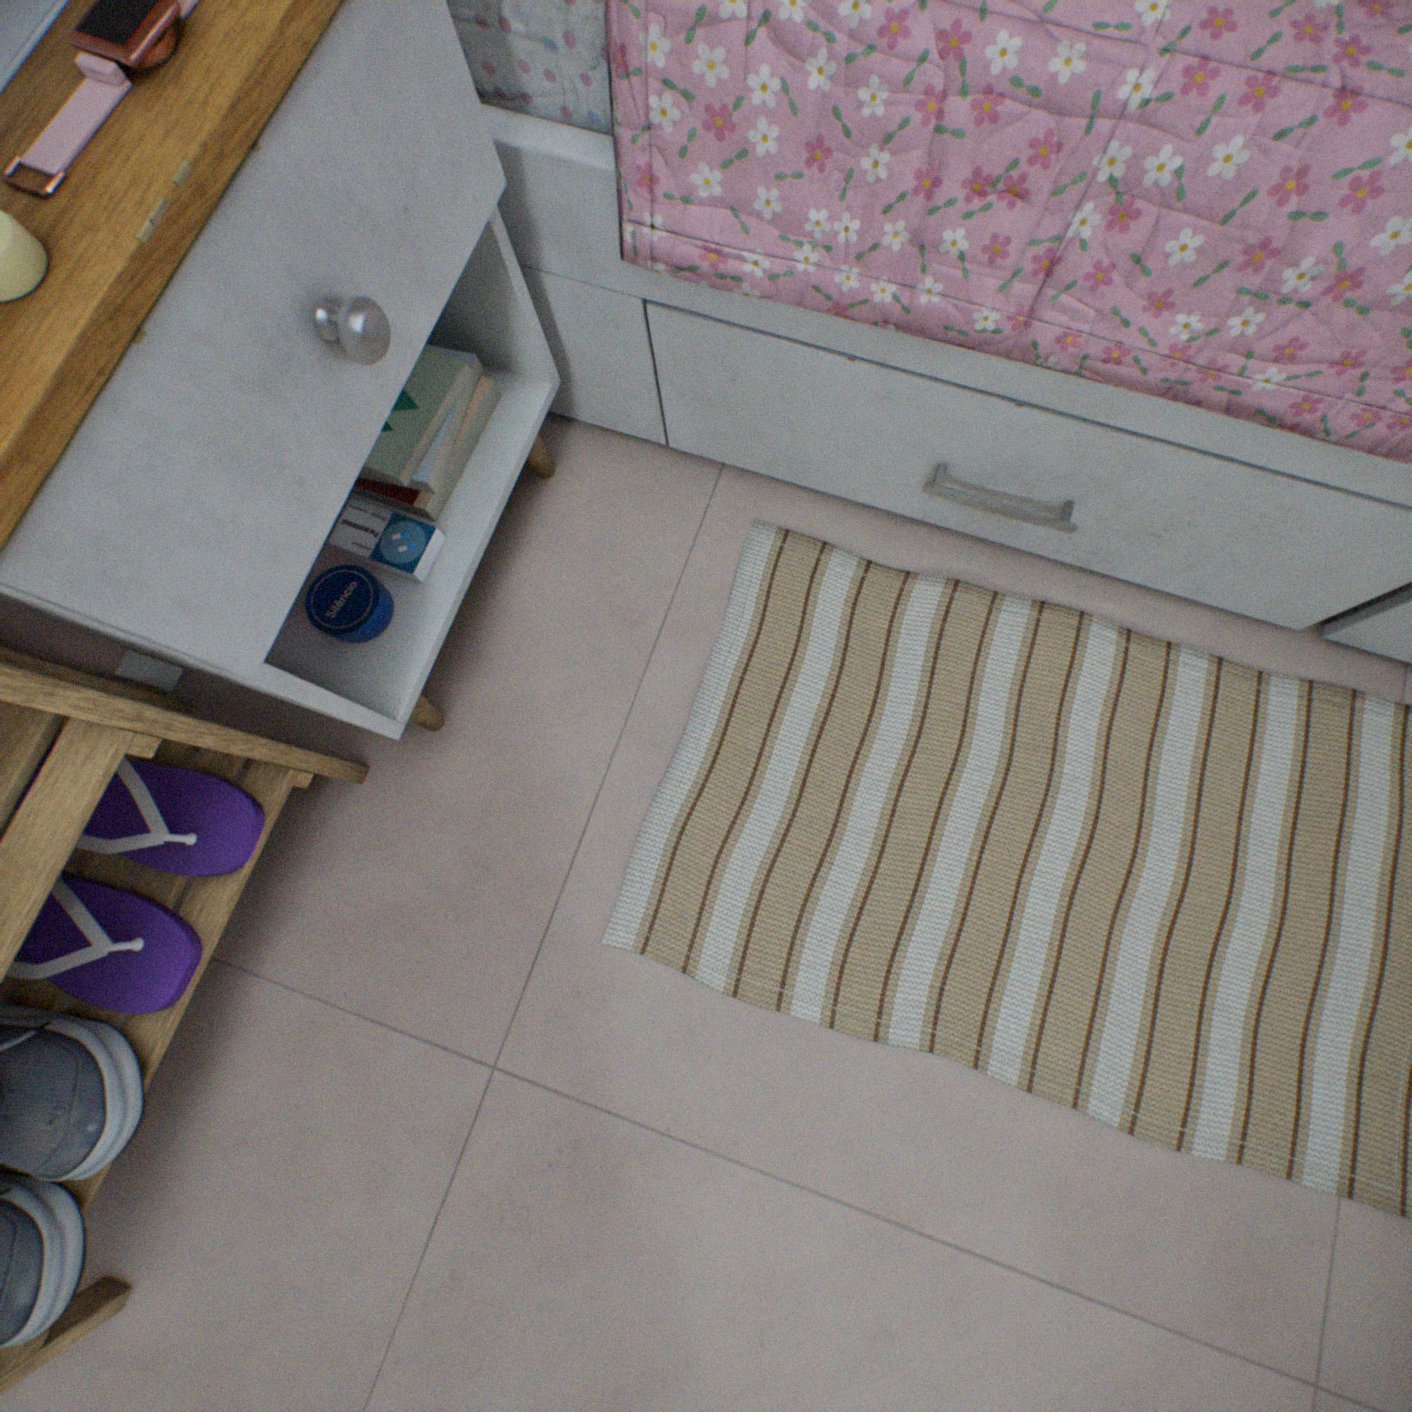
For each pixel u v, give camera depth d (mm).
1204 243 415
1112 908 705
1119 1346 623
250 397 355
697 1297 638
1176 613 780
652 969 704
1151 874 711
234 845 607
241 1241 655
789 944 700
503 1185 661
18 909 435
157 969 584
